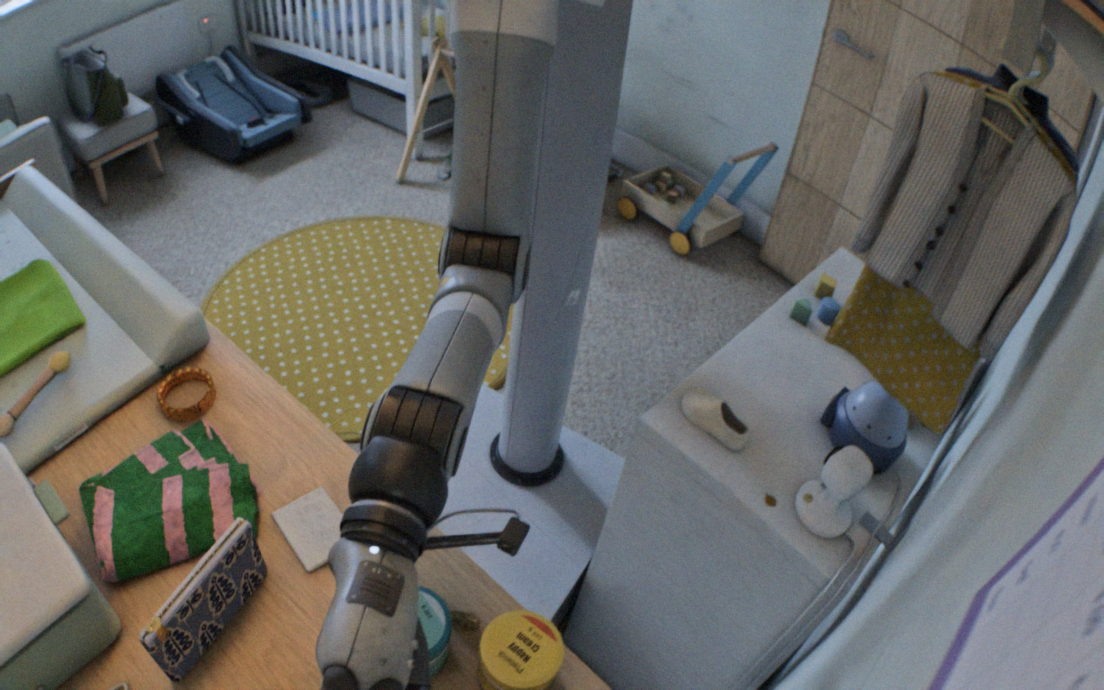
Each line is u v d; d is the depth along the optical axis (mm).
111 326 928
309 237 2434
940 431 789
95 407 860
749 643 1140
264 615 750
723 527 1030
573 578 1442
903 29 1290
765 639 1099
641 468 1103
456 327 694
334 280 2310
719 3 1817
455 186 761
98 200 2676
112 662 726
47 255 1028
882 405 910
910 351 773
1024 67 320
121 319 926
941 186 538
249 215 2530
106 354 901
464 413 598
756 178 2270
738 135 2195
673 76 2211
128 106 2438
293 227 2477
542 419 1390
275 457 844
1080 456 260
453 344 665
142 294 910
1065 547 222
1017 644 221
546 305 1145
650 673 1467
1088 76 267
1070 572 202
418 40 2212
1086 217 573
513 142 696
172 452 827
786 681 1037
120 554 748
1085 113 933
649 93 2353
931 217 577
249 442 856
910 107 508
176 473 807
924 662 354
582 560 1461
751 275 2357
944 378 737
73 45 2284
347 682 477
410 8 2077
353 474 571
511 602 753
